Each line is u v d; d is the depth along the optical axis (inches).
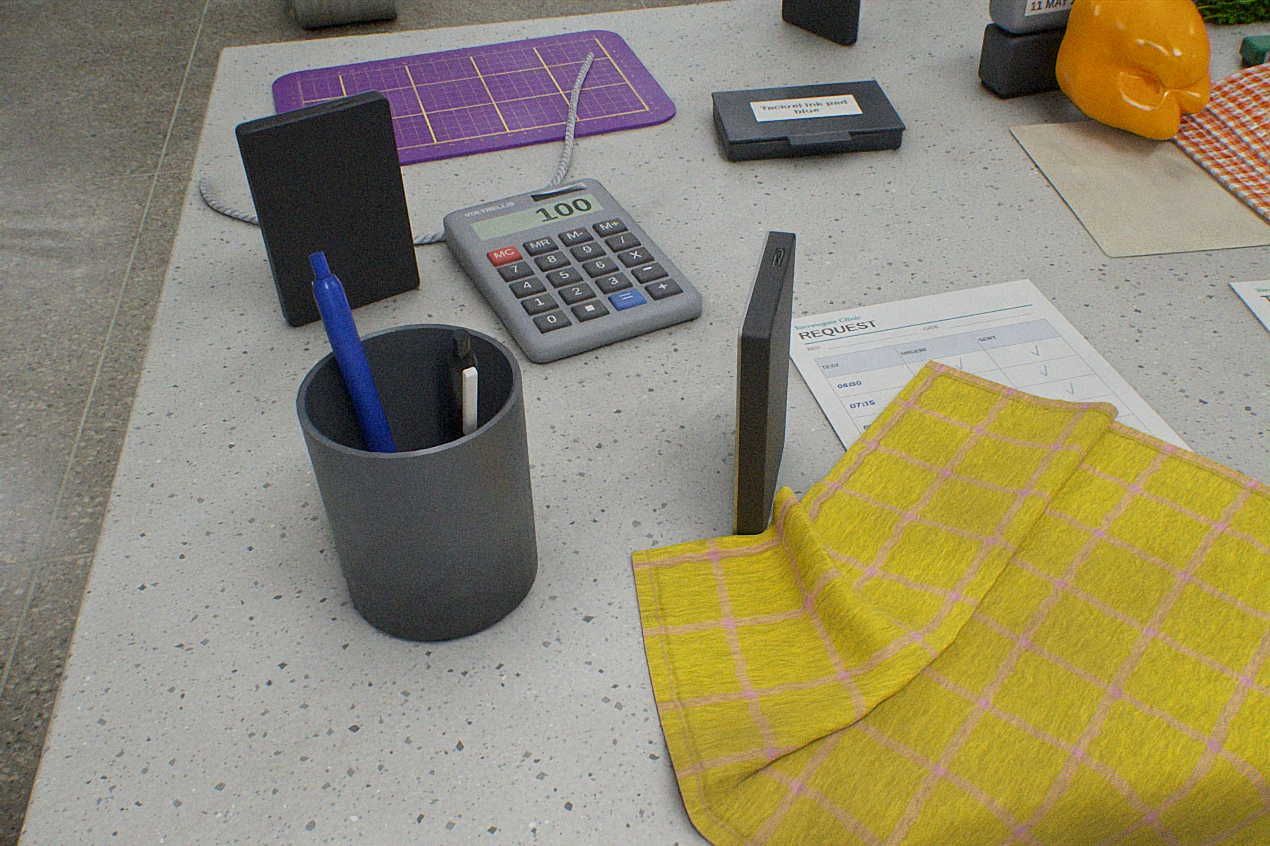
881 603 18.87
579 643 18.61
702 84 34.91
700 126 32.75
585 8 121.83
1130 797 16.38
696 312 25.32
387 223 25.50
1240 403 22.67
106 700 18.07
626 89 34.54
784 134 30.72
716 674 17.99
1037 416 22.31
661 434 22.52
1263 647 18.08
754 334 17.25
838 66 35.58
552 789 16.59
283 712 17.78
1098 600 18.87
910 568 19.40
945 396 22.95
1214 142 30.42
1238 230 27.48
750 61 36.09
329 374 18.14
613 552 20.13
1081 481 20.96
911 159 30.82
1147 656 18.01
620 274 25.73
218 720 17.71
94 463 68.24
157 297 81.75
